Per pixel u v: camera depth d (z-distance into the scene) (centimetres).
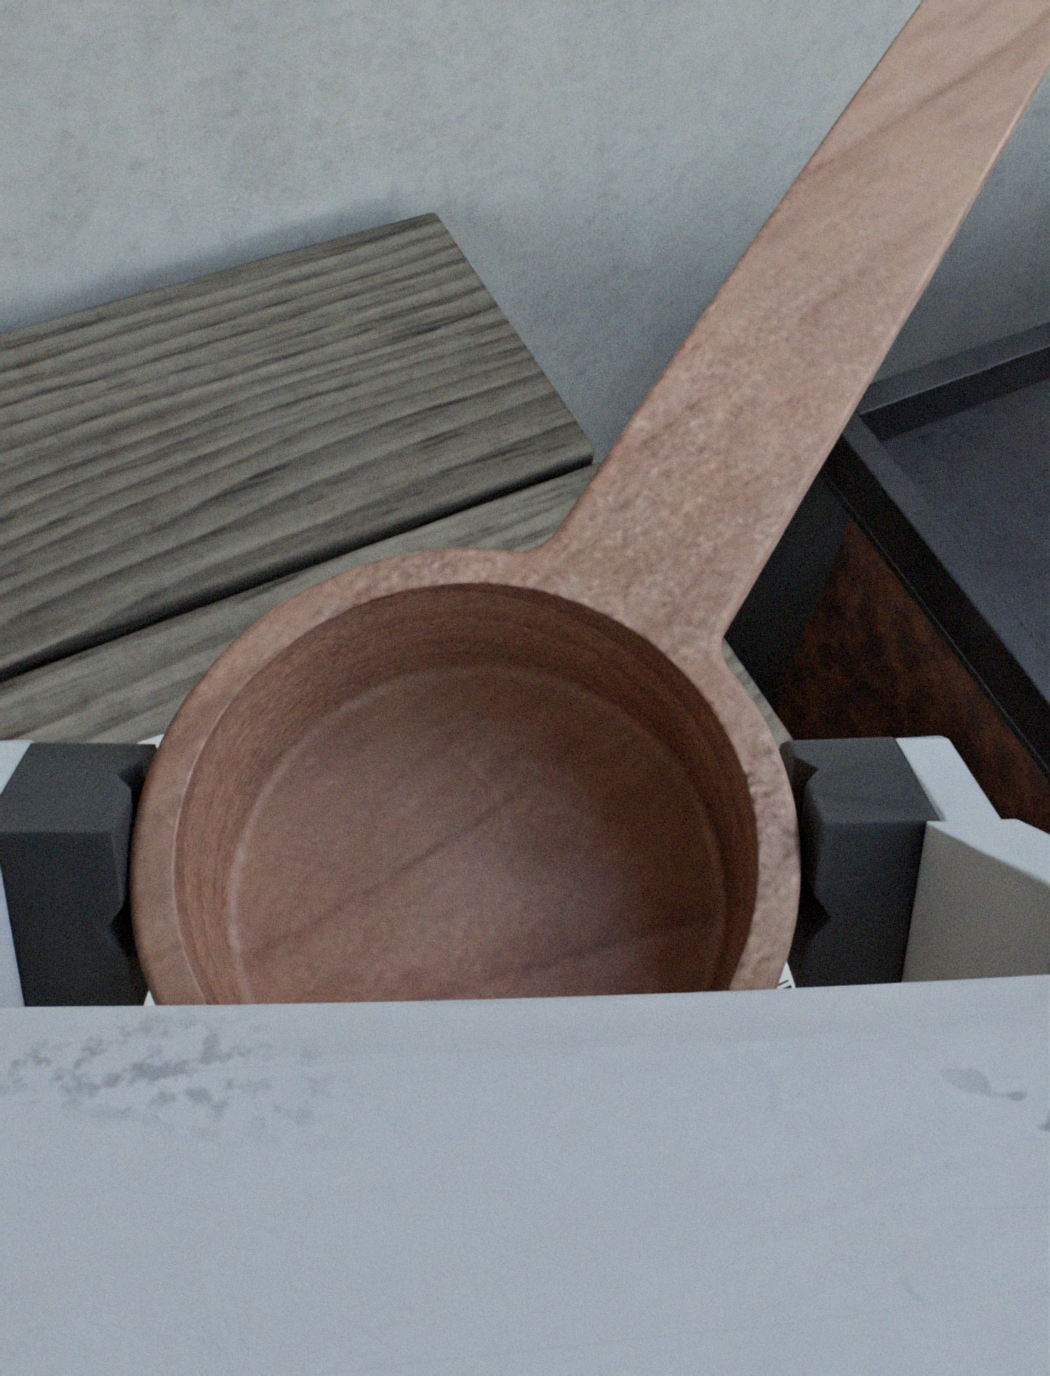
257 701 11.4
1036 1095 6.8
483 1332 5.3
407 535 50.6
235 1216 5.7
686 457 12.3
